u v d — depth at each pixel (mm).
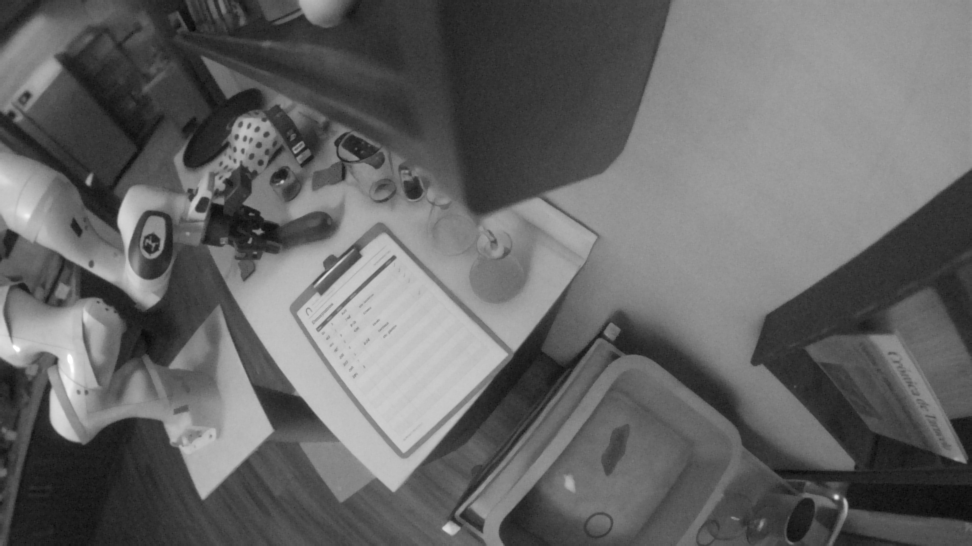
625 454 537
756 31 141
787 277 299
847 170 157
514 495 410
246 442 503
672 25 192
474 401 492
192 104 1786
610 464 531
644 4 139
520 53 100
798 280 286
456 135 108
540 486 523
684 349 601
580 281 696
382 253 569
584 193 476
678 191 349
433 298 539
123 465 1065
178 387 419
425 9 64
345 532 1125
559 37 109
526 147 155
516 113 127
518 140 144
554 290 545
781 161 215
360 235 588
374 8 218
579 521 495
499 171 150
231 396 535
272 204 628
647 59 213
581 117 186
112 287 942
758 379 475
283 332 526
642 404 550
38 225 119
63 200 153
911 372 124
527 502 513
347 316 530
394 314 531
